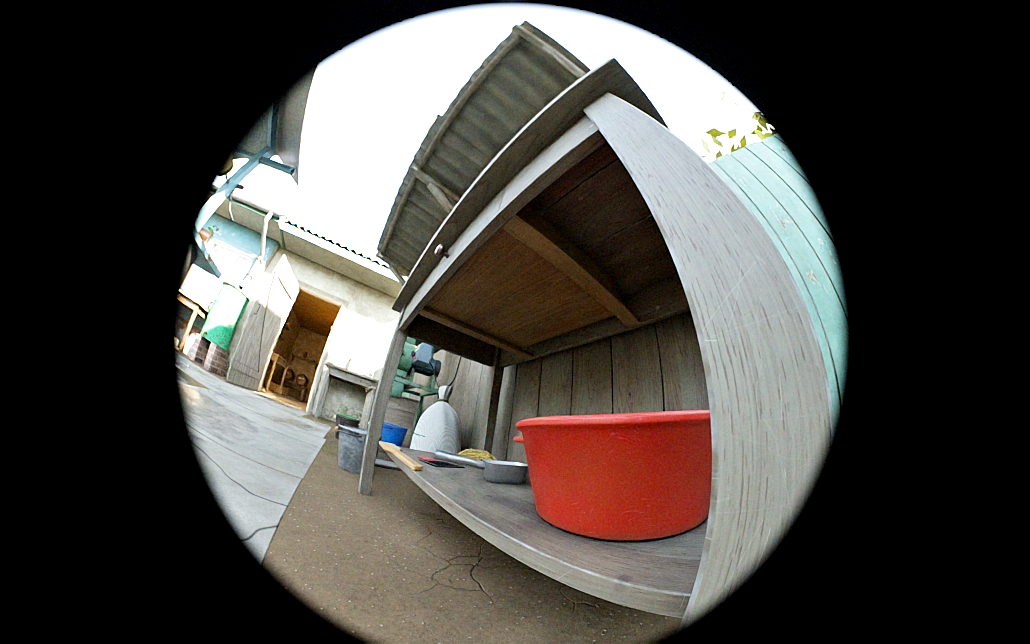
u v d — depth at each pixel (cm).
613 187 36.4
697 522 13.5
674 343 56.8
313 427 154.1
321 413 273.6
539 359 101.5
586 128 22.4
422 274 69.0
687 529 13.2
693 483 13.9
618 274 58.7
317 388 278.5
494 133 132.6
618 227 45.0
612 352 73.5
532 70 85.1
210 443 25.0
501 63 82.8
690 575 6.7
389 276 343.1
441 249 51.2
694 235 7.8
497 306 64.4
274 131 76.5
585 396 76.0
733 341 5.7
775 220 41.1
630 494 15.2
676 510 13.6
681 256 8.2
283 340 435.6
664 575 7.8
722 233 6.7
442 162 163.5
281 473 41.9
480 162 157.1
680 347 54.9
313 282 304.6
